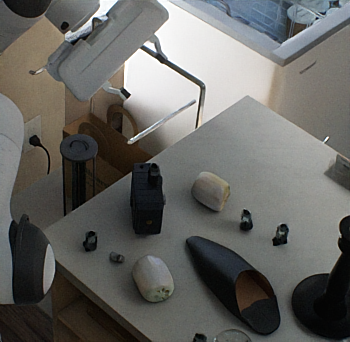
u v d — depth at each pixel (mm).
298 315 1622
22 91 2644
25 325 2661
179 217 1799
